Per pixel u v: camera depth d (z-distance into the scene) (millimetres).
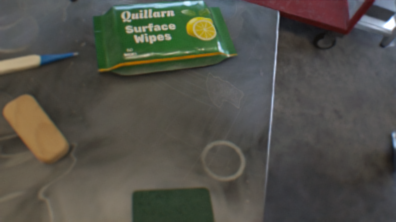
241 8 638
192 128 450
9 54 411
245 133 472
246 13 634
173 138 429
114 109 425
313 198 1254
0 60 401
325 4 1806
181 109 464
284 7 1685
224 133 462
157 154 405
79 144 372
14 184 322
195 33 500
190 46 484
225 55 519
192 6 533
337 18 1763
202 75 515
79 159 360
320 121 1538
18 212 310
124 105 435
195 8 532
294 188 1264
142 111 440
